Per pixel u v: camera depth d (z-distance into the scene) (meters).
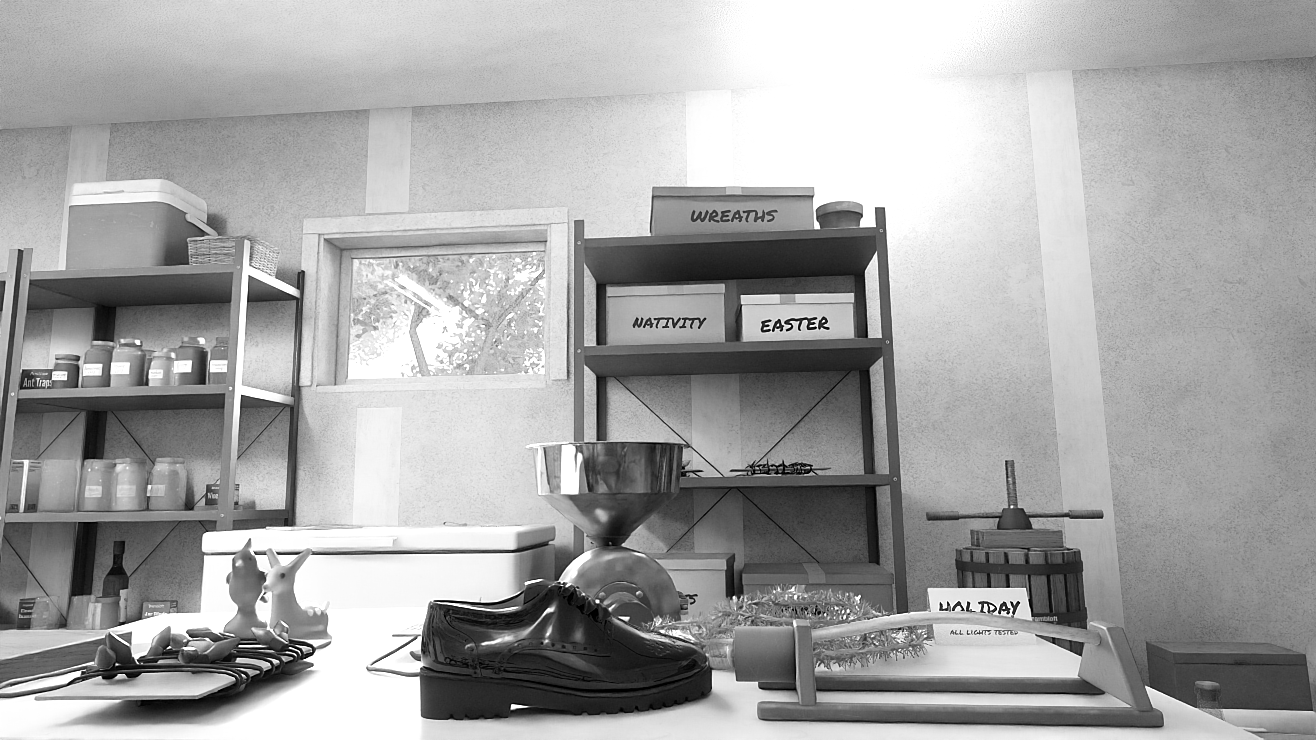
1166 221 2.878
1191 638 2.673
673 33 2.719
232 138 3.245
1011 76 3.004
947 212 2.950
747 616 0.999
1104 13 2.638
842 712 0.730
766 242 2.550
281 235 3.165
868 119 3.027
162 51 2.787
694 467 2.894
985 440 2.822
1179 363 2.803
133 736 0.714
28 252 2.799
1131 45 2.829
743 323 2.575
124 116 3.247
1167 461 2.760
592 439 2.942
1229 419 2.762
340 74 2.951
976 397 2.846
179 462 2.752
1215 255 2.846
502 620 0.776
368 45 2.767
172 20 2.610
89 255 2.861
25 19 2.594
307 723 0.749
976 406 2.841
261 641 0.950
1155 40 2.799
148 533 3.035
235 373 2.668
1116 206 2.901
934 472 2.821
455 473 2.967
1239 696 2.315
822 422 2.879
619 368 2.777
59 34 2.679
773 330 2.569
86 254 2.863
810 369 2.852
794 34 2.734
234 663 0.863
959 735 0.684
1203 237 2.858
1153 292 2.846
